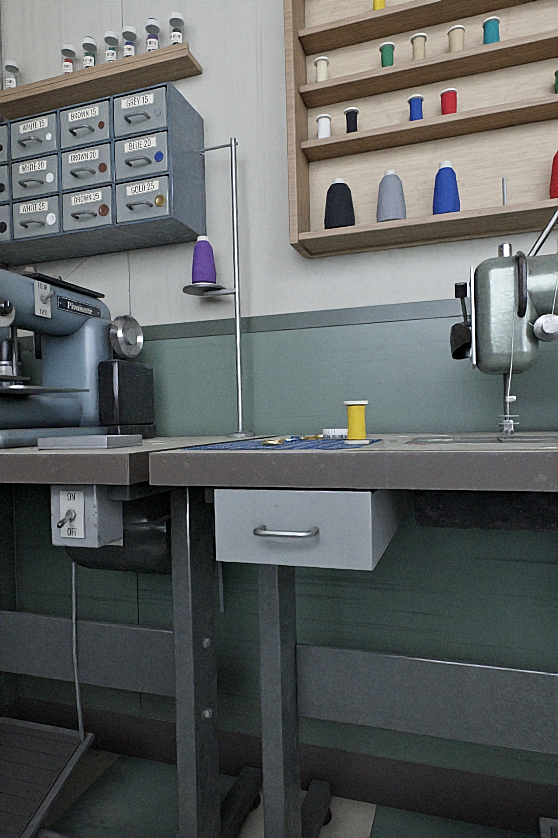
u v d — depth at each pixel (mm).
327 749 1173
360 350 1142
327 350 1164
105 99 1153
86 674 1059
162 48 1198
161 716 1302
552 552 1033
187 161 1168
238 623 1237
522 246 1043
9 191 1235
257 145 1208
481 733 834
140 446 834
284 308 1193
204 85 1246
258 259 1210
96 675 1052
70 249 1293
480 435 914
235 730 1243
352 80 1064
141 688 1021
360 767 1151
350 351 1149
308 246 1107
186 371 1270
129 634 1027
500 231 1043
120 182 1144
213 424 1250
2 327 929
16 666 1112
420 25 1074
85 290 1143
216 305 1244
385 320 1123
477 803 1079
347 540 590
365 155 1121
